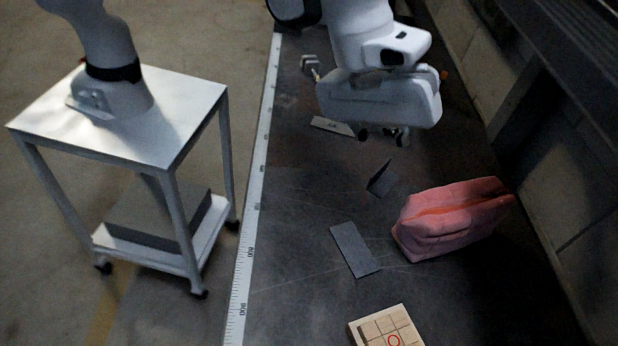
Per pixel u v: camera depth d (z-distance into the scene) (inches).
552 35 15.15
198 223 53.65
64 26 99.85
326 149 31.85
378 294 23.48
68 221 45.22
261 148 30.58
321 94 22.44
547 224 32.73
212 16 116.06
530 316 24.16
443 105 39.46
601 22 13.60
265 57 104.63
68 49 92.89
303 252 24.65
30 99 78.62
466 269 25.84
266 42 110.38
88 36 29.76
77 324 50.57
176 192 36.17
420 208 23.00
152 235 47.97
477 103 46.51
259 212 26.27
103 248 50.36
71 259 56.60
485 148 35.55
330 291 23.09
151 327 51.99
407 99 19.33
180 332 52.18
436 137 35.48
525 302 24.81
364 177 30.30
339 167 30.62
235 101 89.09
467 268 25.91
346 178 29.89
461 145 35.26
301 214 26.74
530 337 23.16
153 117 37.00
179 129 36.44
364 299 23.10
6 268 53.82
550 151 33.09
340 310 22.37
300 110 34.94
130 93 35.06
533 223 34.55
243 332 20.58
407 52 16.87
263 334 20.72
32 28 97.16
